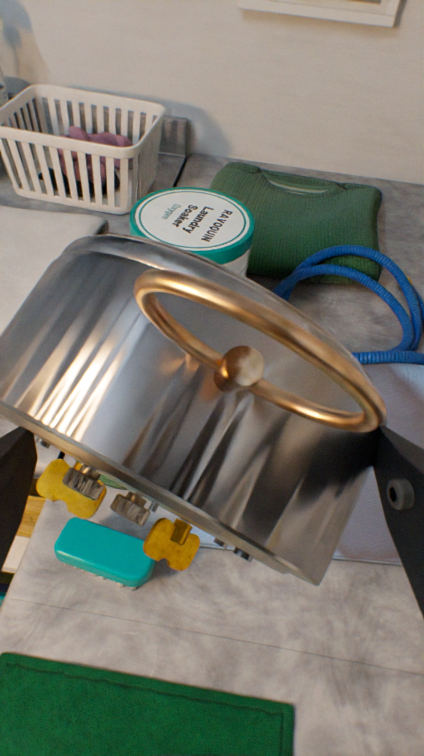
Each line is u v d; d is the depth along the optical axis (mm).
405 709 396
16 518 115
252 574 456
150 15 846
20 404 102
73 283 113
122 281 107
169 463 95
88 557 423
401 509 111
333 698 397
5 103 882
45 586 437
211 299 69
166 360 99
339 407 109
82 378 100
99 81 927
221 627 425
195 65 886
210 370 99
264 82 889
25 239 697
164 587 443
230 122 942
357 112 901
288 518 104
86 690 387
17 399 103
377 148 937
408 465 107
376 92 875
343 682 405
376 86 869
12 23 884
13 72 938
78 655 404
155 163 883
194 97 922
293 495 104
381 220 872
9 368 109
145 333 101
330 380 108
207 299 69
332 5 788
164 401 97
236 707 387
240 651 414
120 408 97
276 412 102
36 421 99
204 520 103
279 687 400
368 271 706
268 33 839
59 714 376
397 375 552
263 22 830
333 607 442
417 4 787
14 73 939
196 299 70
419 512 104
